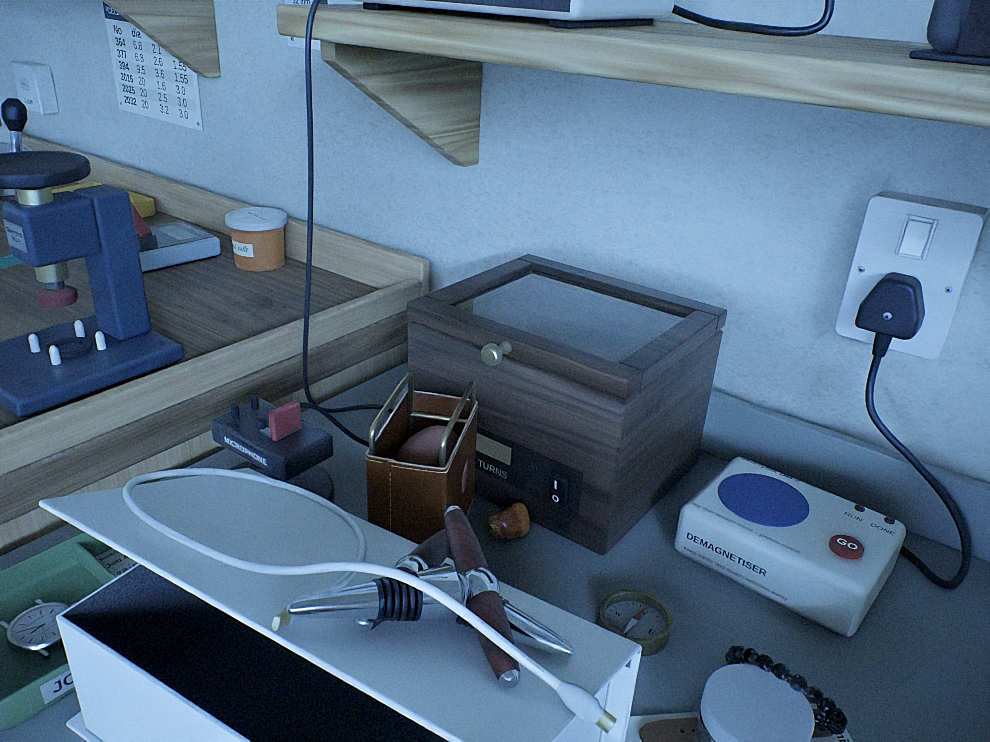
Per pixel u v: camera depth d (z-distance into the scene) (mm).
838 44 488
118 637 442
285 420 575
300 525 442
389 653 329
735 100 643
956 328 601
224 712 453
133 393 633
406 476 528
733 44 446
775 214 655
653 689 489
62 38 1231
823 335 665
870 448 641
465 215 858
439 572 342
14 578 528
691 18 605
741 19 620
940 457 641
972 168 560
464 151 796
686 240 711
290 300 887
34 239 637
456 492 565
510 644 324
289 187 1021
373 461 531
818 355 673
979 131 550
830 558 532
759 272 680
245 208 982
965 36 393
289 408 574
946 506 606
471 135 797
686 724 461
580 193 761
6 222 645
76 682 423
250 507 450
